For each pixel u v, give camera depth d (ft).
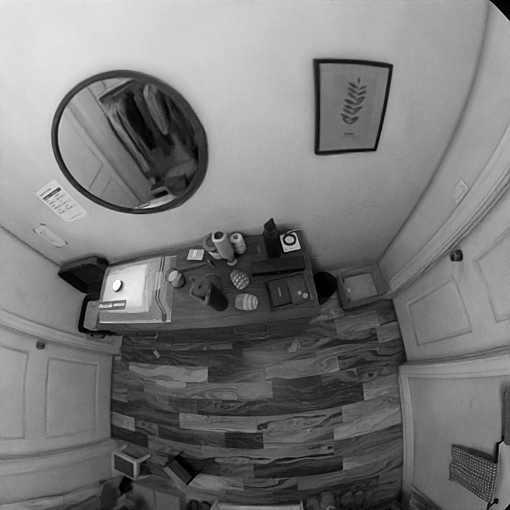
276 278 2.967
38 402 2.623
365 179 2.533
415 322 3.645
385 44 0.867
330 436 3.557
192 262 3.563
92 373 4.761
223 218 3.279
